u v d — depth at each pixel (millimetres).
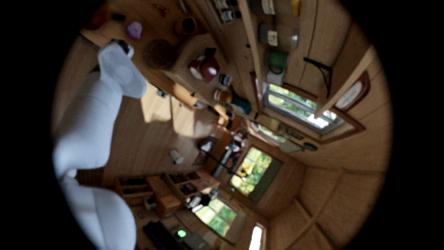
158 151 1726
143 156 1484
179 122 1869
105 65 64
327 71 317
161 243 719
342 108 250
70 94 340
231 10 313
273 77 469
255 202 3068
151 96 1234
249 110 1306
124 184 1233
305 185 2374
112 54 61
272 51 336
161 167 1934
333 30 149
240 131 2356
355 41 84
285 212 2434
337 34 149
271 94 1019
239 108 1283
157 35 345
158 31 336
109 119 81
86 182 633
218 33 513
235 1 247
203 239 1179
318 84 424
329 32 168
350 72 133
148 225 899
